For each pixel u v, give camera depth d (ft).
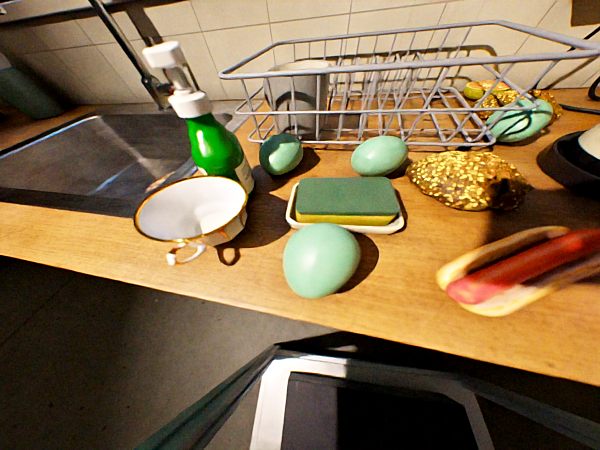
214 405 0.901
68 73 1.781
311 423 1.721
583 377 0.371
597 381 0.366
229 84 1.590
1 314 3.509
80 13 1.342
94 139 1.832
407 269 0.544
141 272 0.623
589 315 0.434
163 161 2.144
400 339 0.439
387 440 1.615
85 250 0.708
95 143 1.843
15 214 0.898
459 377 2.030
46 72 1.816
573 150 0.693
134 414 2.436
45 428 2.430
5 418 2.533
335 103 1.425
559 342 0.408
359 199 0.594
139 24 1.335
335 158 0.948
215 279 0.581
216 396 1.022
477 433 1.785
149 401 2.505
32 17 1.388
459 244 0.580
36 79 1.908
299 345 2.752
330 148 1.014
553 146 0.741
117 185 1.911
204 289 0.564
